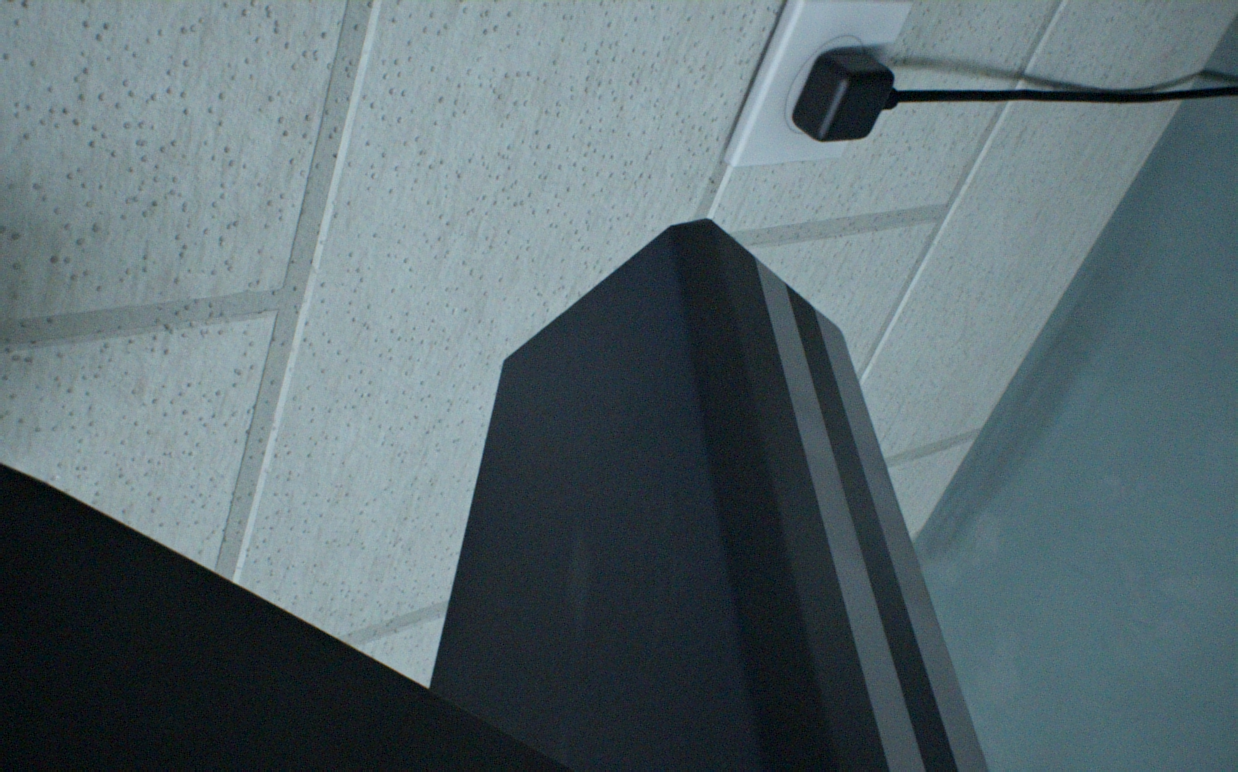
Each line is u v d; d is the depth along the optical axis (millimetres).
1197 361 997
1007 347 1051
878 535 78
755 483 71
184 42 454
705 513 71
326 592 689
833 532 73
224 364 551
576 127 595
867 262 832
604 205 640
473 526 89
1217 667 1026
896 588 75
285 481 618
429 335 618
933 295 916
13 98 431
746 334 83
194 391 550
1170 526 1031
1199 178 976
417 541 712
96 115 451
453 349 635
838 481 79
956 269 914
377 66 508
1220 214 970
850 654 65
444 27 517
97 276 488
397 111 527
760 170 702
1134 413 1036
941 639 75
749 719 60
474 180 575
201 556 614
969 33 747
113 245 485
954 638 1182
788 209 741
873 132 747
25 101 433
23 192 452
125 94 452
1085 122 899
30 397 503
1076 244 1011
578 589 76
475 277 613
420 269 588
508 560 83
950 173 829
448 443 677
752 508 70
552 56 560
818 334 93
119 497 561
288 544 647
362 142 525
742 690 61
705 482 72
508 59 546
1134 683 1073
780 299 92
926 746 65
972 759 68
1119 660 1079
